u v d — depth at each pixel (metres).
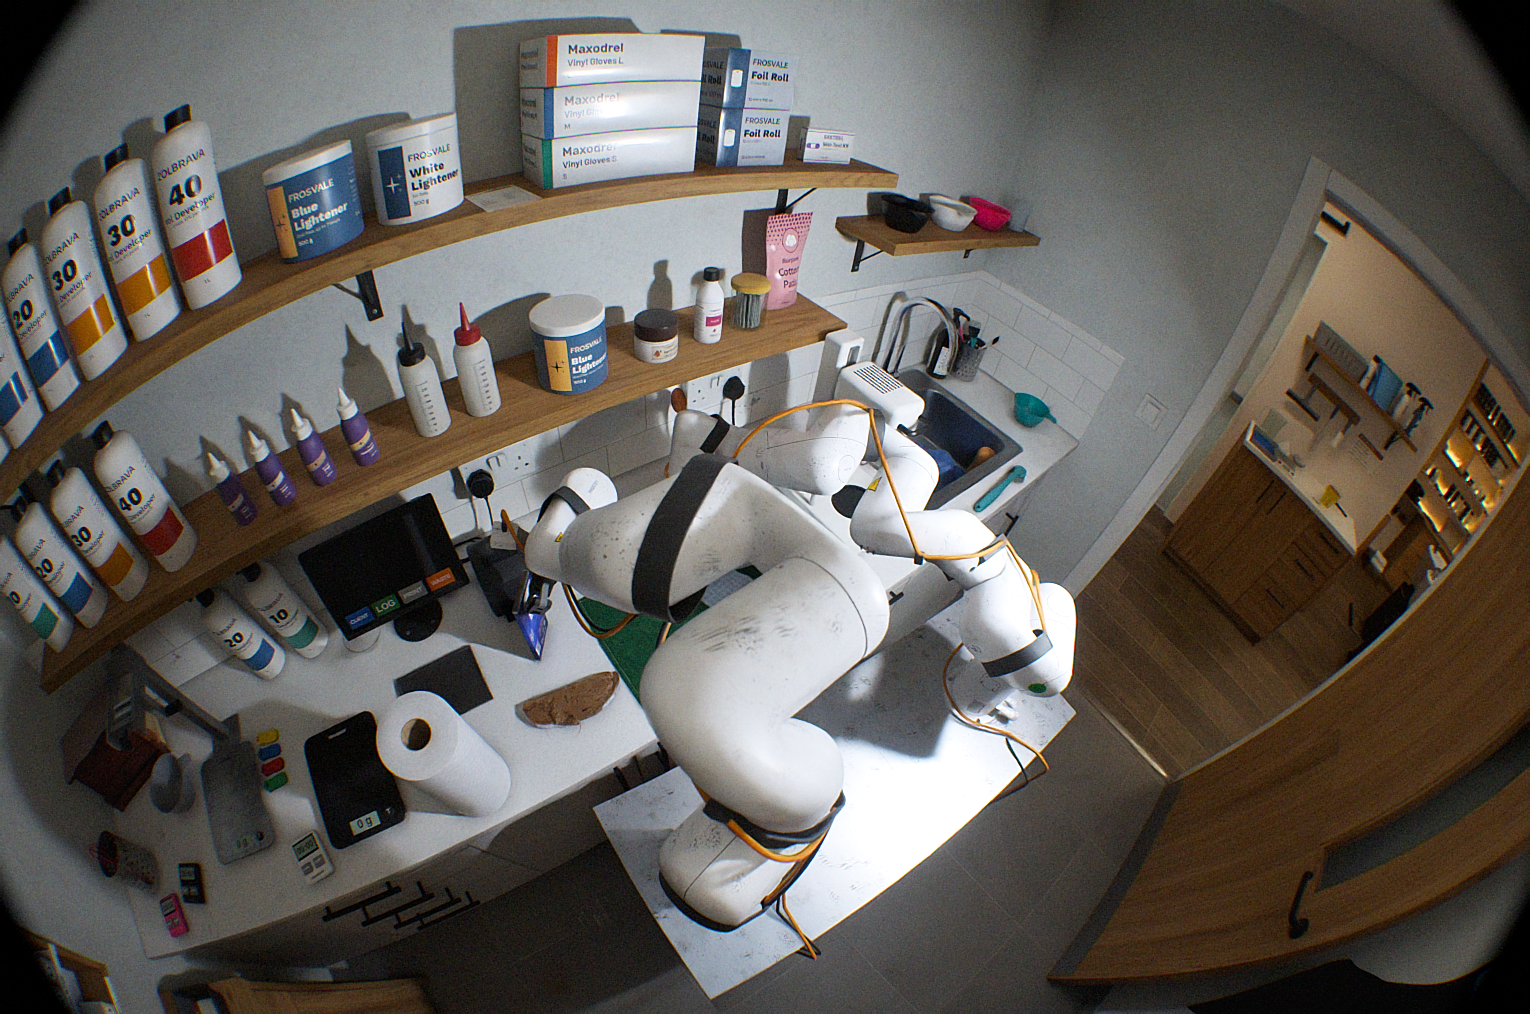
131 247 0.222
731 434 0.885
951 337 1.249
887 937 1.283
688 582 0.362
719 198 0.885
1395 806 0.394
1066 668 0.625
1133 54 0.830
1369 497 1.577
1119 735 1.810
